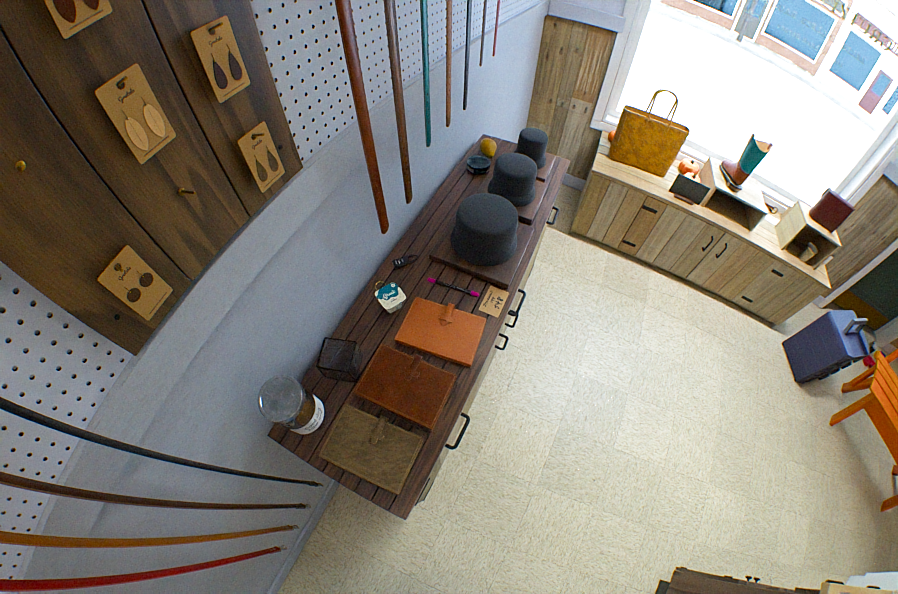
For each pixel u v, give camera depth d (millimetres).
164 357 400
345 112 584
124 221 272
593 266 2013
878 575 650
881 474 1108
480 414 1573
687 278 1882
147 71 222
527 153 1109
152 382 389
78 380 288
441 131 1007
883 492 1039
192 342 444
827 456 1274
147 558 440
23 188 159
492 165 1196
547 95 1910
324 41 447
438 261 958
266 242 524
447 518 1332
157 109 242
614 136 1638
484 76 1123
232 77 301
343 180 649
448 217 1055
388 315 879
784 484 1247
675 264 1856
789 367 1607
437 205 1084
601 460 1436
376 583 1180
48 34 119
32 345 222
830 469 1228
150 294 320
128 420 359
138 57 206
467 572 1207
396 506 646
